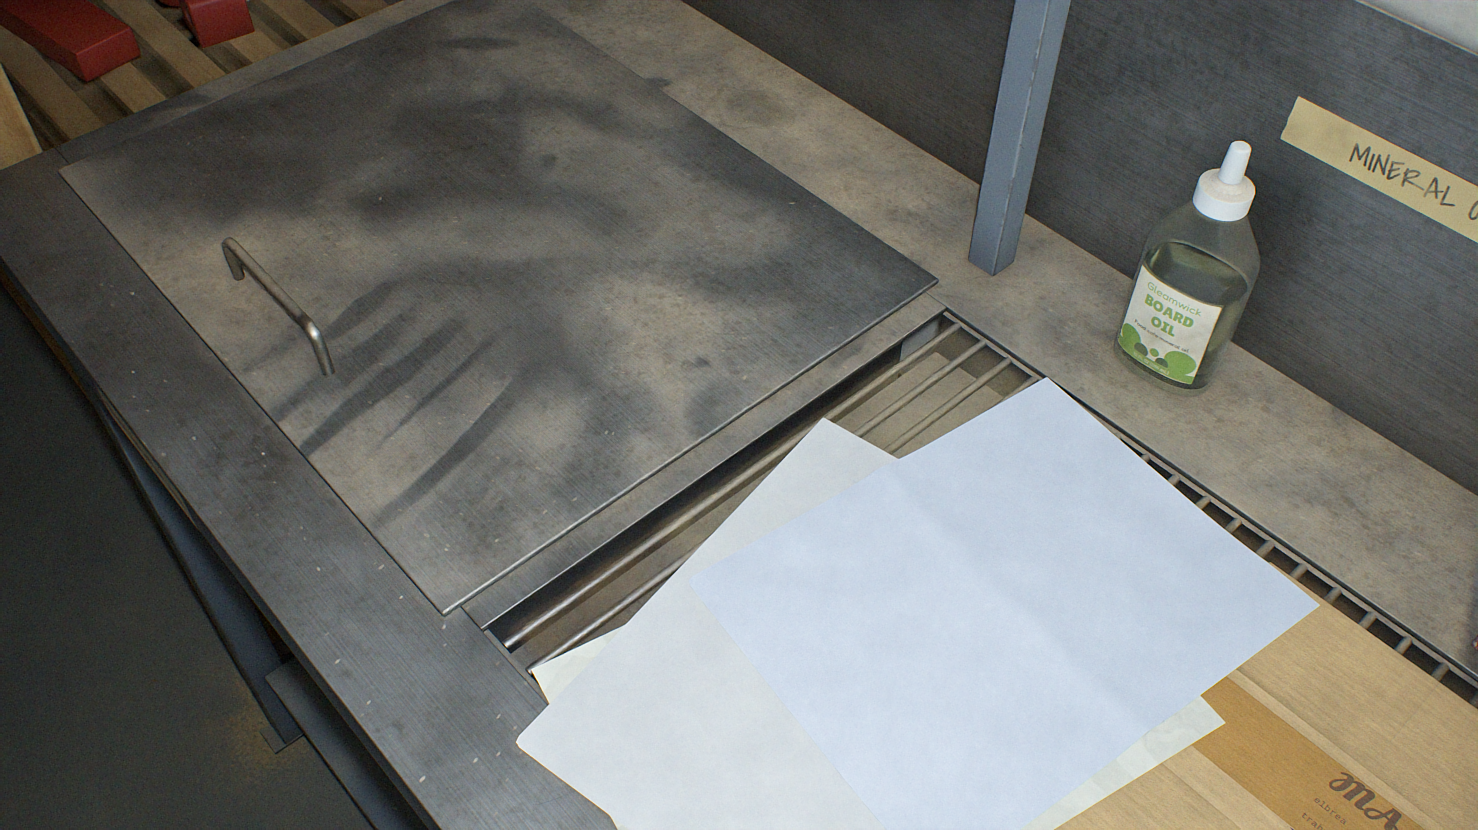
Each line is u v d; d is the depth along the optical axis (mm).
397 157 967
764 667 685
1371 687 676
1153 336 798
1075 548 738
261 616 1541
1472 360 722
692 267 887
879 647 693
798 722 664
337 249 898
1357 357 780
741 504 759
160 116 1011
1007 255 886
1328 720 663
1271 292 804
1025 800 632
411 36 1077
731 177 953
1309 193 747
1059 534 744
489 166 960
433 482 760
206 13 1180
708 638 697
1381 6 665
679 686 677
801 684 678
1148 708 664
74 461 1870
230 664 1648
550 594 781
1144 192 841
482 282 876
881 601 713
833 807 633
